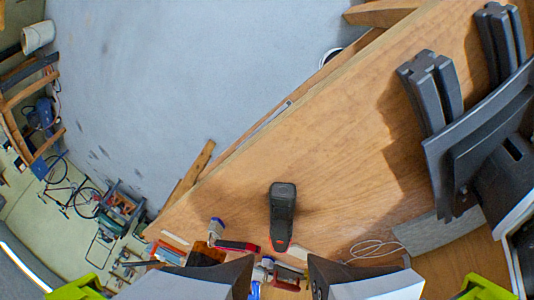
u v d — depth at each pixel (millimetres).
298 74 895
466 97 112
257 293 673
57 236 1738
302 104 171
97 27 807
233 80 984
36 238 1343
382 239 322
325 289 56
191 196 329
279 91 979
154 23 801
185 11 749
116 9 728
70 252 1804
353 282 51
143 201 2326
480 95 102
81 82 1163
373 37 445
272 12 711
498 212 61
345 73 141
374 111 157
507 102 59
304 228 327
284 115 192
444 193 144
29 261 862
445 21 80
